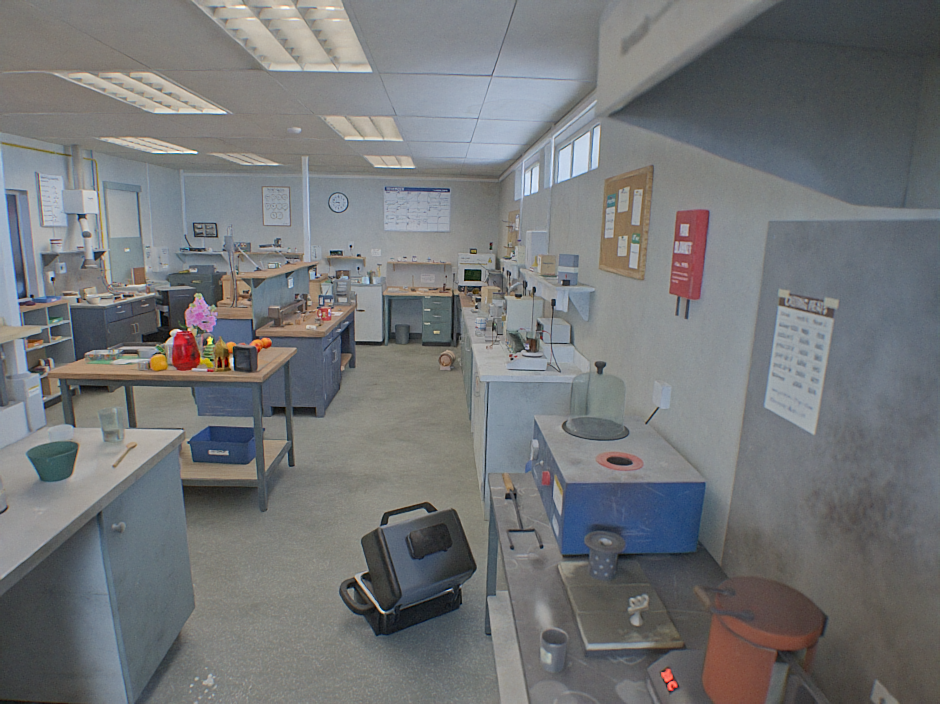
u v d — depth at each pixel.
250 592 2.651
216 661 2.205
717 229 1.739
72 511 1.550
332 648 2.311
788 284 1.350
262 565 2.873
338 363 5.855
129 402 3.933
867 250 1.085
